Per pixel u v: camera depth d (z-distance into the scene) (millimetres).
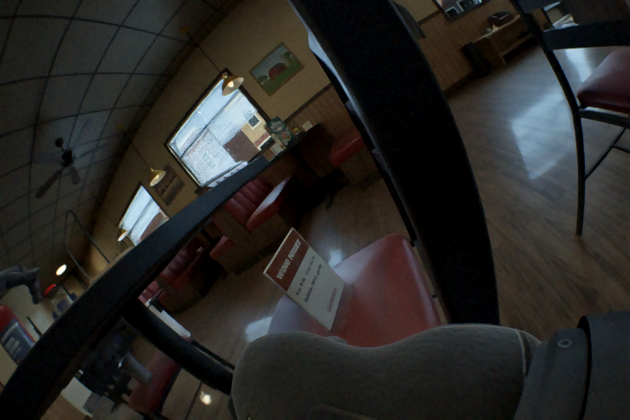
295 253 363
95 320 129
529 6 239
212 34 2620
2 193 963
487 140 1303
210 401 985
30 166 1321
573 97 317
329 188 2912
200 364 510
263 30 2590
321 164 3269
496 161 1083
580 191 411
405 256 396
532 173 813
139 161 3478
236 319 1726
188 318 2683
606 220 391
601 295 295
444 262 57
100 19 1038
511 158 1000
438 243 55
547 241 559
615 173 421
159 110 3100
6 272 144
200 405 990
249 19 2528
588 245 414
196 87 2941
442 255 57
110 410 1575
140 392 566
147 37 1767
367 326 307
